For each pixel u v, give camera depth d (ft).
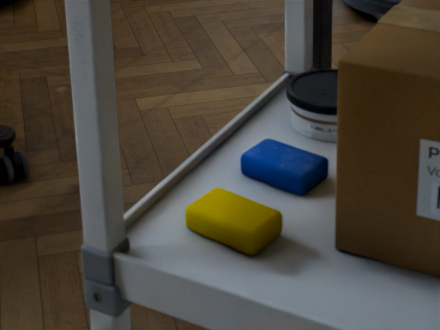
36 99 7.663
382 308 2.140
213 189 2.543
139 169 6.475
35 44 8.870
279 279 2.260
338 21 9.150
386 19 2.448
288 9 3.311
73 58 2.197
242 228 2.351
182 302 2.260
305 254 2.354
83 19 2.145
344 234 2.339
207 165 2.813
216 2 9.847
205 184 2.706
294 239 2.420
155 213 2.566
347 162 2.271
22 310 5.040
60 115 7.354
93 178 2.282
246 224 2.366
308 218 2.512
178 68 8.172
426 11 2.495
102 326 2.427
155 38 8.899
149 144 6.825
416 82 2.113
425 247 2.228
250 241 2.332
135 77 8.019
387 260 2.295
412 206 2.213
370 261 2.315
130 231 2.486
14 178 6.422
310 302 2.171
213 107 7.385
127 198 6.111
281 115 3.120
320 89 3.002
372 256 2.315
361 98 2.199
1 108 7.522
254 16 9.383
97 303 2.398
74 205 6.053
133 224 2.518
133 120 7.217
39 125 7.198
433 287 2.207
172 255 2.373
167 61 8.336
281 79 3.332
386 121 2.182
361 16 9.261
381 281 2.236
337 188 2.309
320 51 4.082
